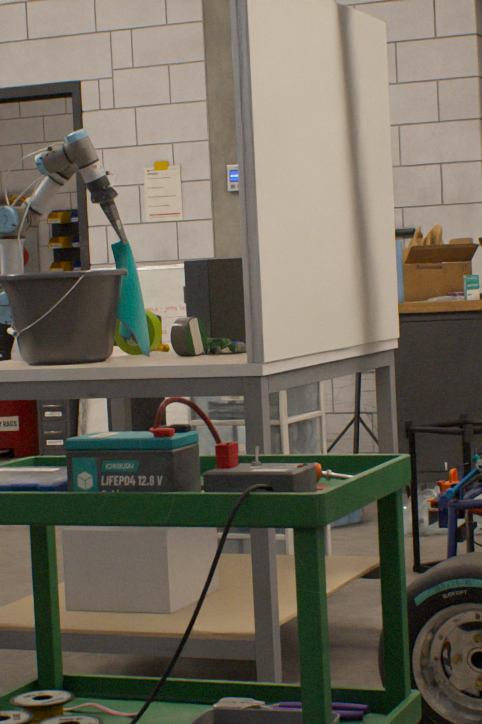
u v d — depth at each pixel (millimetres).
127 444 2093
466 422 6243
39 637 2518
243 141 4014
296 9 4292
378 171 4912
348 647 4964
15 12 8860
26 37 8846
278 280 4122
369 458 2343
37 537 2508
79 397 4227
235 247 8501
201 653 4147
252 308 4034
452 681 3794
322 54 4472
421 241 7365
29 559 6818
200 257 8568
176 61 8545
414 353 7160
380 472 2185
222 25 8448
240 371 4047
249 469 2067
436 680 3798
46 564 2505
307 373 4347
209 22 8472
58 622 2529
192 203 8564
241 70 4004
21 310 4374
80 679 2532
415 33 8083
